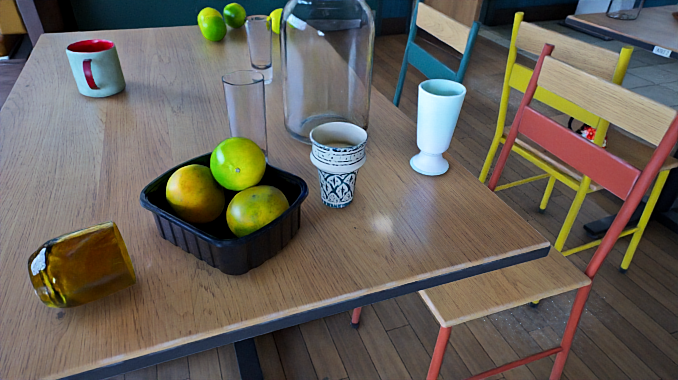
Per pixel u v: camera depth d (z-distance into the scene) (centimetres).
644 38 139.9
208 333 47.2
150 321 48.1
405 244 59.2
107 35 130.4
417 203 66.8
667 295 154.3
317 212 64.4
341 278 53.9
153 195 57.6
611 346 136.7
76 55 89.1
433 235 60.8
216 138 81.8
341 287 52.7
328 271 54.8
